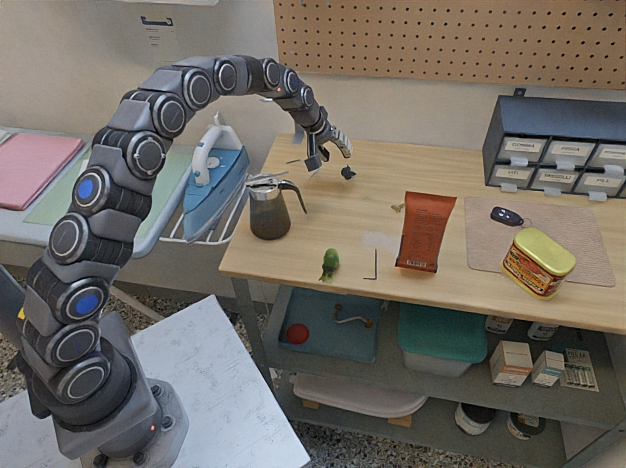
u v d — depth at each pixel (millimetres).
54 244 467
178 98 512
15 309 552
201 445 730
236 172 1053
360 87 1002
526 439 1348
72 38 1060
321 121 818
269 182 801
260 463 708
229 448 725
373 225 898
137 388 609
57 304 458
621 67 844
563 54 847
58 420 583
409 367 1128
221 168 1027
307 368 1136
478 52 874
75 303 469
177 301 1892
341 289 803
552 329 1122
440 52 888
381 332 1198
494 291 779
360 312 1240
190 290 1824
